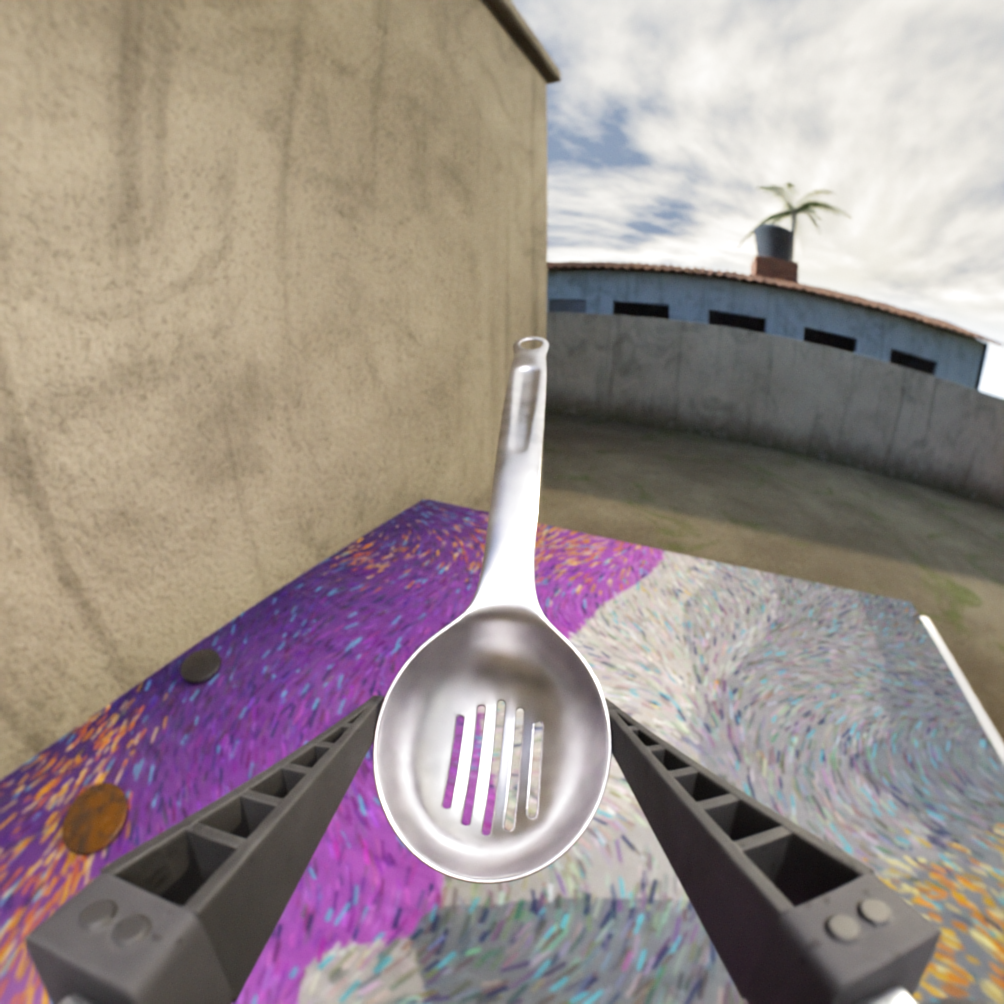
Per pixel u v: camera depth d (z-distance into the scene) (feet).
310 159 1.836
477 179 3.485
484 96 3.065
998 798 0.646
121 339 1.272
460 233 3.526
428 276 3.303
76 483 1.209
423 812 0.360
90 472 1.272
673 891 0.804
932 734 1.023
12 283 0.724
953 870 0.528
